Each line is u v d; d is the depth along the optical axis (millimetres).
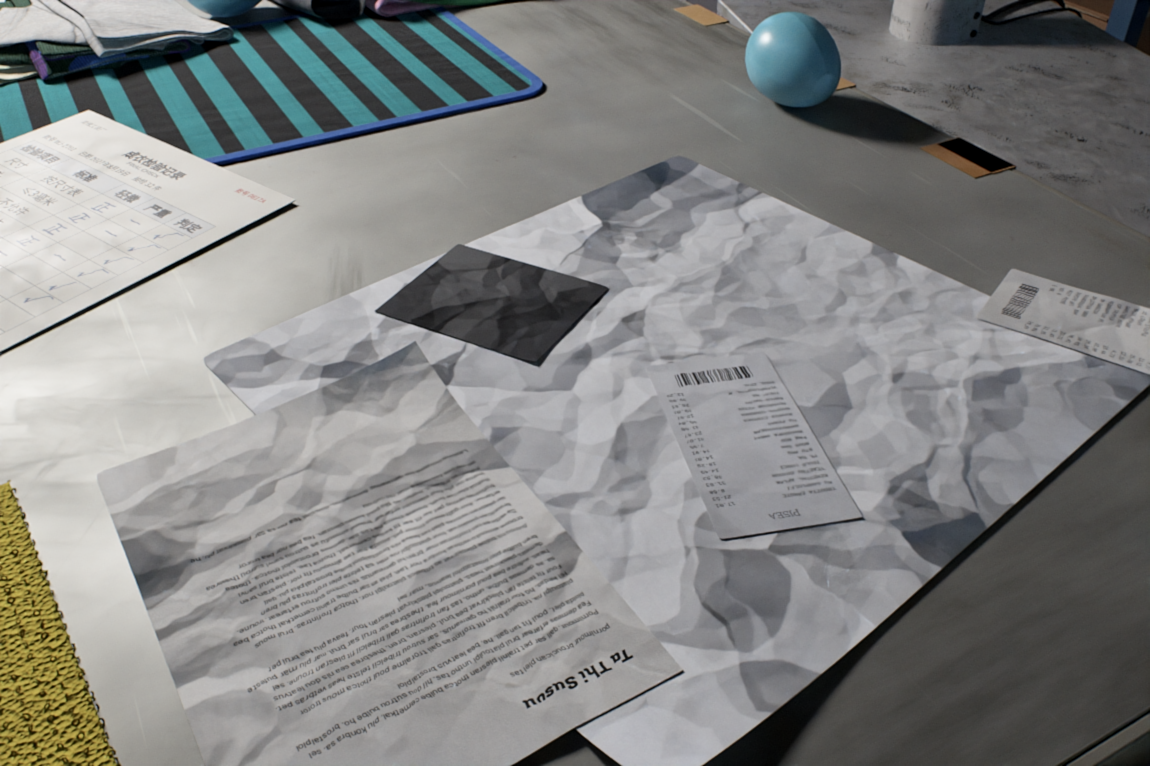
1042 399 463
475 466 431
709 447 438
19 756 322
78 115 704
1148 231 853
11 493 415
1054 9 1274
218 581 383
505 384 475
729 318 517
